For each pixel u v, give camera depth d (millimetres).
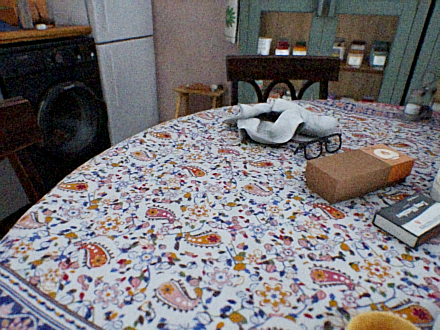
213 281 356
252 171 590
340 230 440
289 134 675
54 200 474
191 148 677
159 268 372
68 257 383
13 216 1591
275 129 696
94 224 441
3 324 299
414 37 1434
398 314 321
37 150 1525
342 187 482
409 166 541
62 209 460
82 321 307
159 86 2491
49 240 404
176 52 2310
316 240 421
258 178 567
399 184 557
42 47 1444
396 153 559
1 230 631
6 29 1356
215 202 497
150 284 350
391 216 436
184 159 629
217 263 381
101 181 540
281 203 498
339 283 356
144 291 341
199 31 2178
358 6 1462
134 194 512
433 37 1398
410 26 1422
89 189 516
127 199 499
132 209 476
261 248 406
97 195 505
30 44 1410
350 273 370
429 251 405
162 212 471
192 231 433
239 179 563
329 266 379
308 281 358
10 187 1449
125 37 1962
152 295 337
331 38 1561
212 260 385
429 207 458
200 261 383
